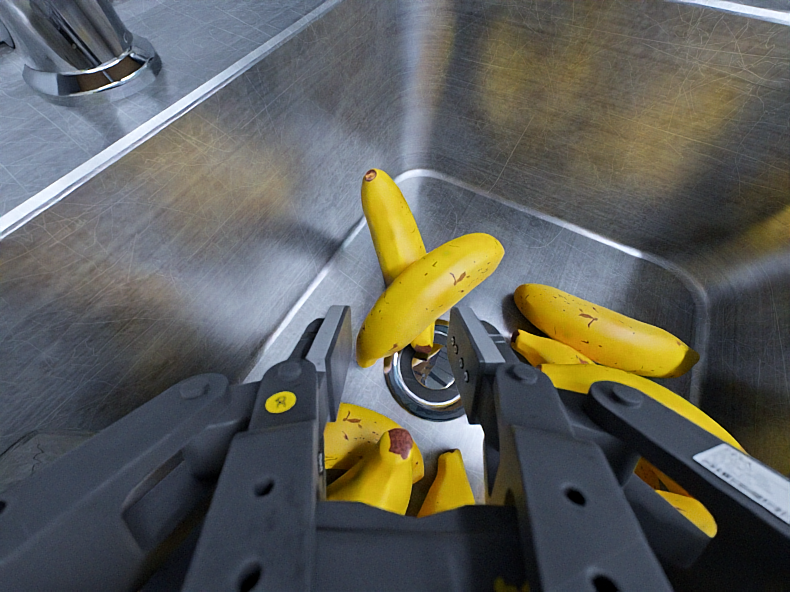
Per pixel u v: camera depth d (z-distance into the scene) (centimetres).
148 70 12.7
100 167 11.0
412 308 19.0
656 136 22.3
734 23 17.0
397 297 19.3
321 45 17.3
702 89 19.4
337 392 8.2
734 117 19.7
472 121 28.2
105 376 14.4
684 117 20.8
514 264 29.1
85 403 14.1
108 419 15.5
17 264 10.1
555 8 19.9
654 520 5.5
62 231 10.7
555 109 24.2
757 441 18.8
